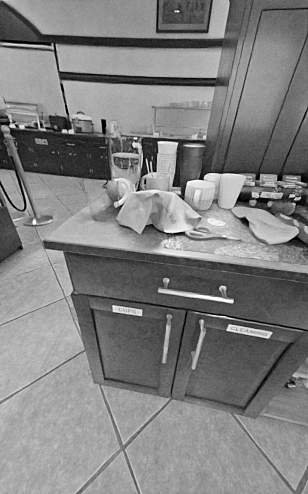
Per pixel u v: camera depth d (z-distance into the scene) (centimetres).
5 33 355.3
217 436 82.5
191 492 70.9
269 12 56.1
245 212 60.4
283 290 43.8
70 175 414.4
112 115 395.1
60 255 179.5
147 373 75.3
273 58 60.5
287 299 45.1
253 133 70.6
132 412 87.1
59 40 347.3
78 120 359.6
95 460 75.8
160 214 47.6
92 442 79.5
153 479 72.7
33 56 366.2
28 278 153.1
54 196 309.5
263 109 66.8
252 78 63.2
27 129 371.3
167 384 77.1
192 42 322.3
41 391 92.6
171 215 50.9
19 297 137.3
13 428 82.5
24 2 333.5
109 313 59.1
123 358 72.0
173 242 45.0
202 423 85.4
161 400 90.9
